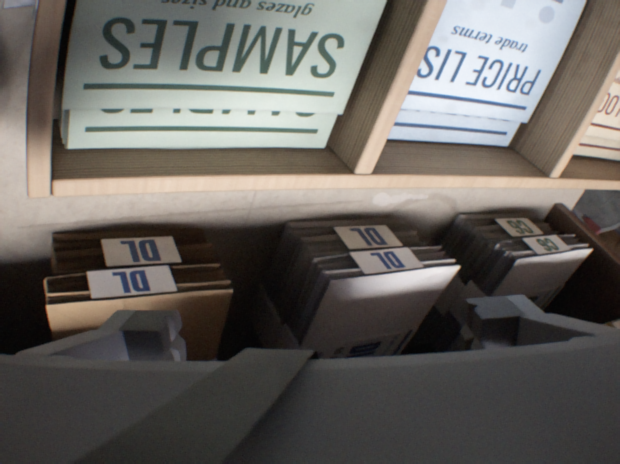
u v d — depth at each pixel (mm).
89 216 357
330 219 450
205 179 265
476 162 360
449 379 66
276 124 290
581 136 350
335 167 302
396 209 471
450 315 522
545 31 315
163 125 264
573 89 340
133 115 253
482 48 311
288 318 434
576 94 339
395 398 62
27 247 355
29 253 360
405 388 65
